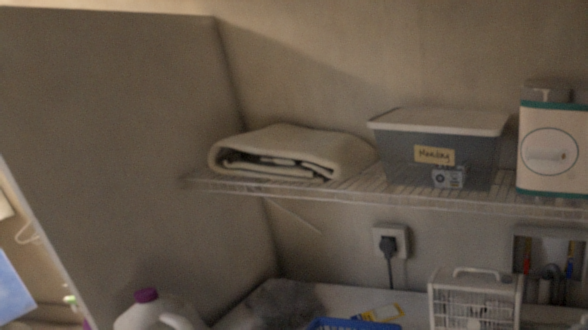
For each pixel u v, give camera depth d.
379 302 1.412
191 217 1.181
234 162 1.133
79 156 0.883
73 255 0.889
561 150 0.999
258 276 1.488
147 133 1.029
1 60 0.745
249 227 1.420
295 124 1.333
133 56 0.978
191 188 1.138
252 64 1.256
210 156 1.126
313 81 1.262
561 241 1.428
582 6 1.095
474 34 1.154
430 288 1.070
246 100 1.312
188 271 1.187
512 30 1.139
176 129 1.108
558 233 1.365
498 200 1.386
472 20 1.138
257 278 1.484
